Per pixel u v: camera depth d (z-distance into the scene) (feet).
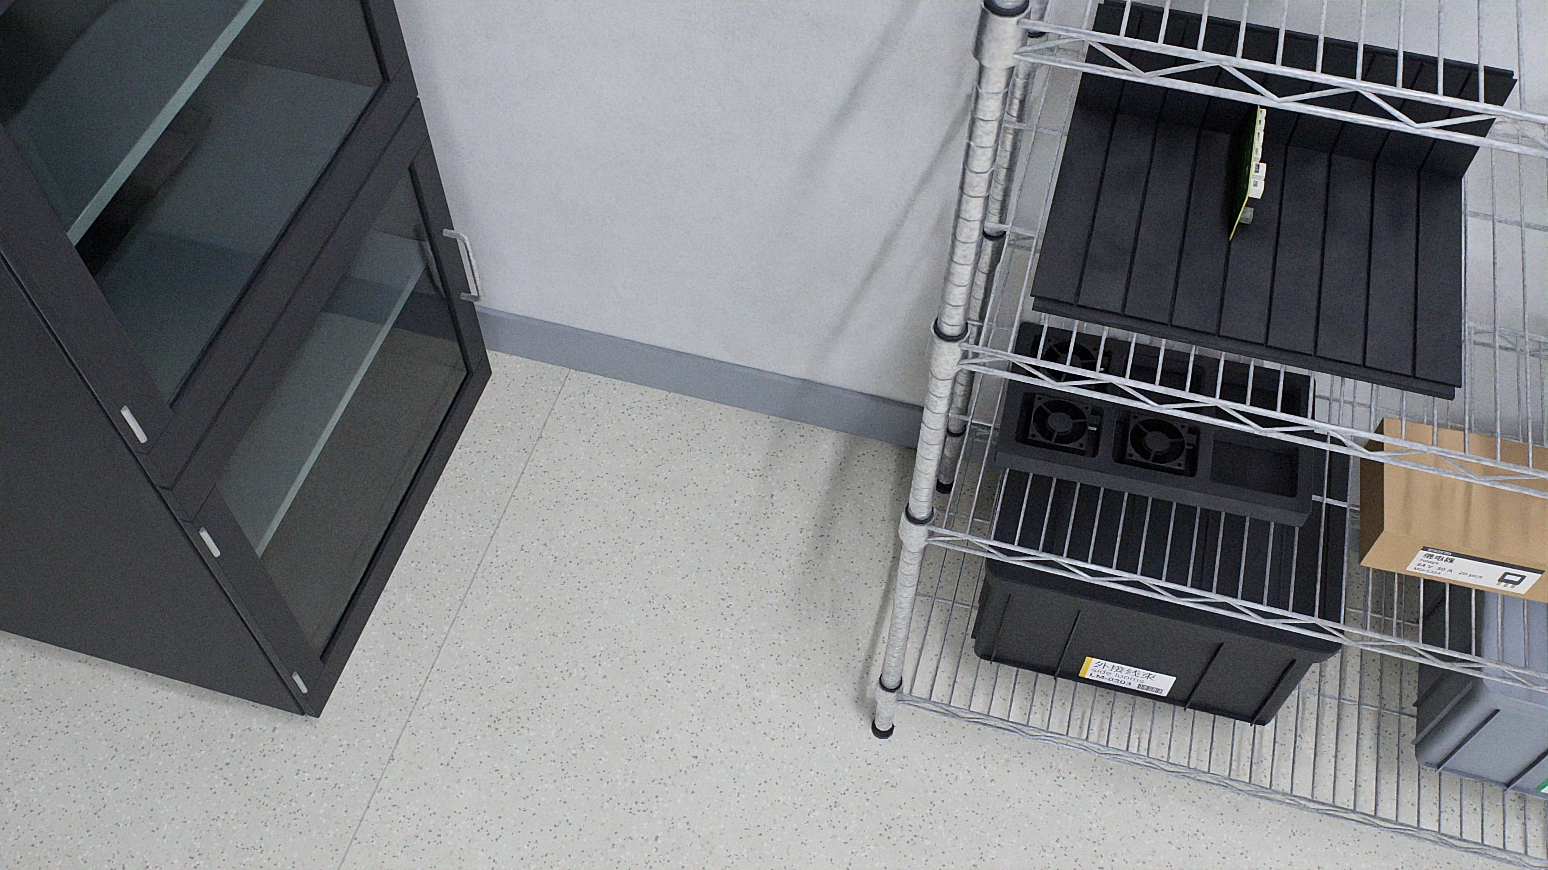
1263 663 5.354
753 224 6.168
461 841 5.963
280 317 4.951
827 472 7.051
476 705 6.320
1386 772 6.159
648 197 6.216
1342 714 6.315
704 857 5.929
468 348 6.712
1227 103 4.277
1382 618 6.045
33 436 4.471
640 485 7.001
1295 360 3.868
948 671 6.428
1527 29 4.427
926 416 4.255
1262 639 5.136
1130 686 5.771
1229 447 4.887
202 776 6.122
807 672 6.421
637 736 6.239
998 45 3.055
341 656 6.103
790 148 5.736
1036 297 3.993
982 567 6.742
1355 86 2.901
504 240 6.751
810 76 5.400
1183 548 5.360
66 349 3.953
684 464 7.075
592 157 6.109
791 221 6.084
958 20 5.002
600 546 6.798
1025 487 5.515
